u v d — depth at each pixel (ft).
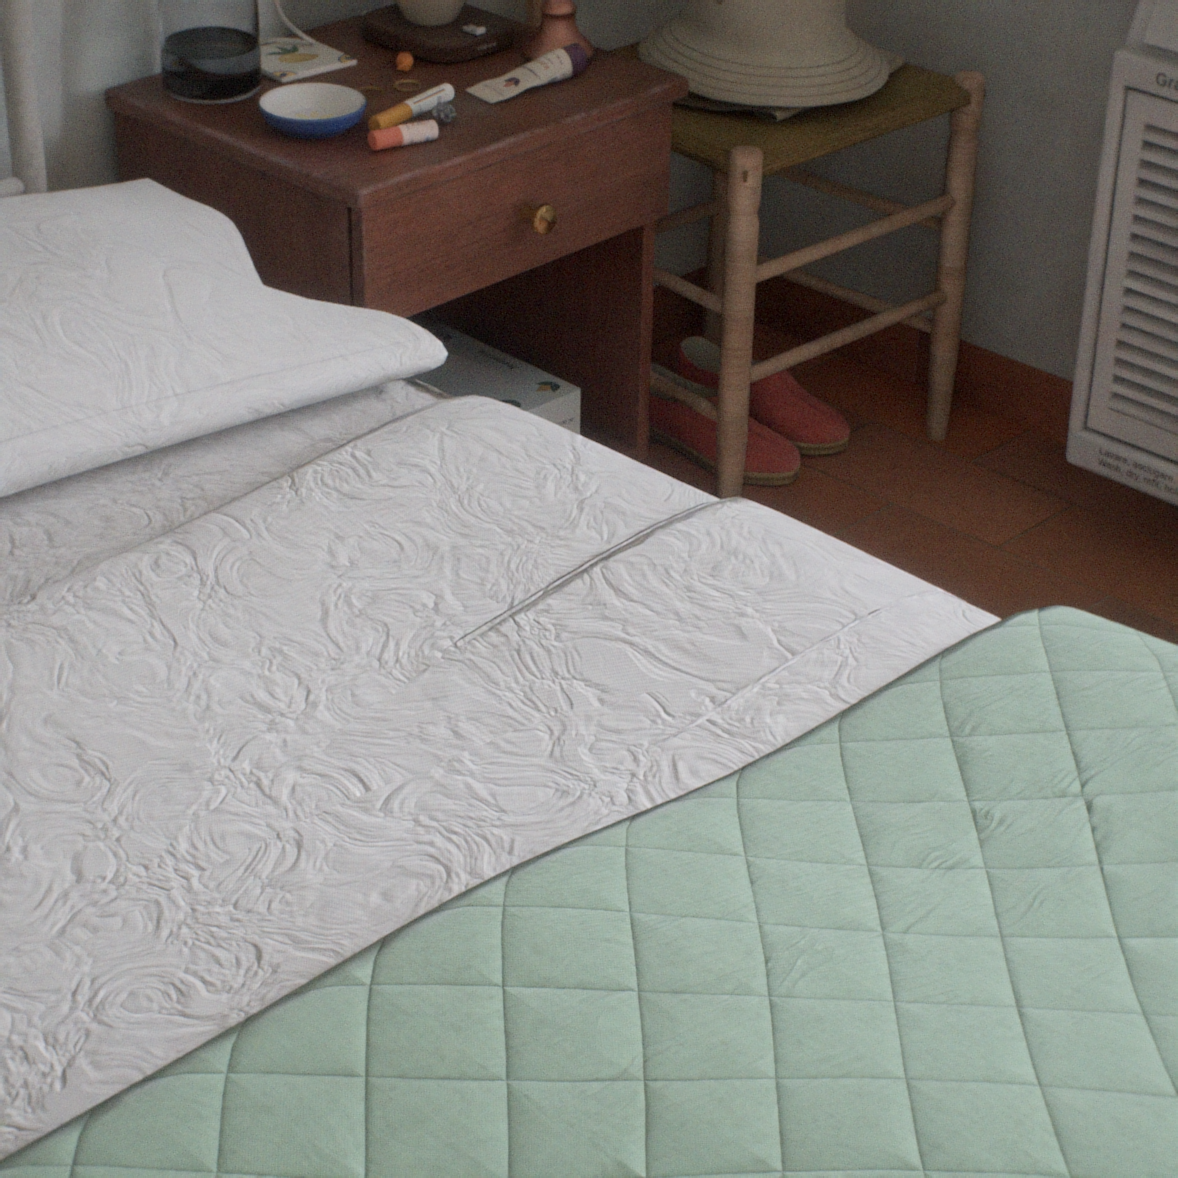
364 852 5.402
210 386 6.776
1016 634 6.007
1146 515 10.223
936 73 10.102
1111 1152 4.500
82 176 8.923
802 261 9.701
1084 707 5.702
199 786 5.608
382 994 4.823
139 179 8.870
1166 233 9.202
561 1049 4.700
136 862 5.380
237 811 5.538
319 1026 4.757
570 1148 4.507
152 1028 4.877
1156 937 5.059
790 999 4.826
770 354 11.408
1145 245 9.281
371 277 8.249
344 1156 4.499
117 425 6.612
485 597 6.247
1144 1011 4.868
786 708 5.822
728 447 9.816
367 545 6.381
